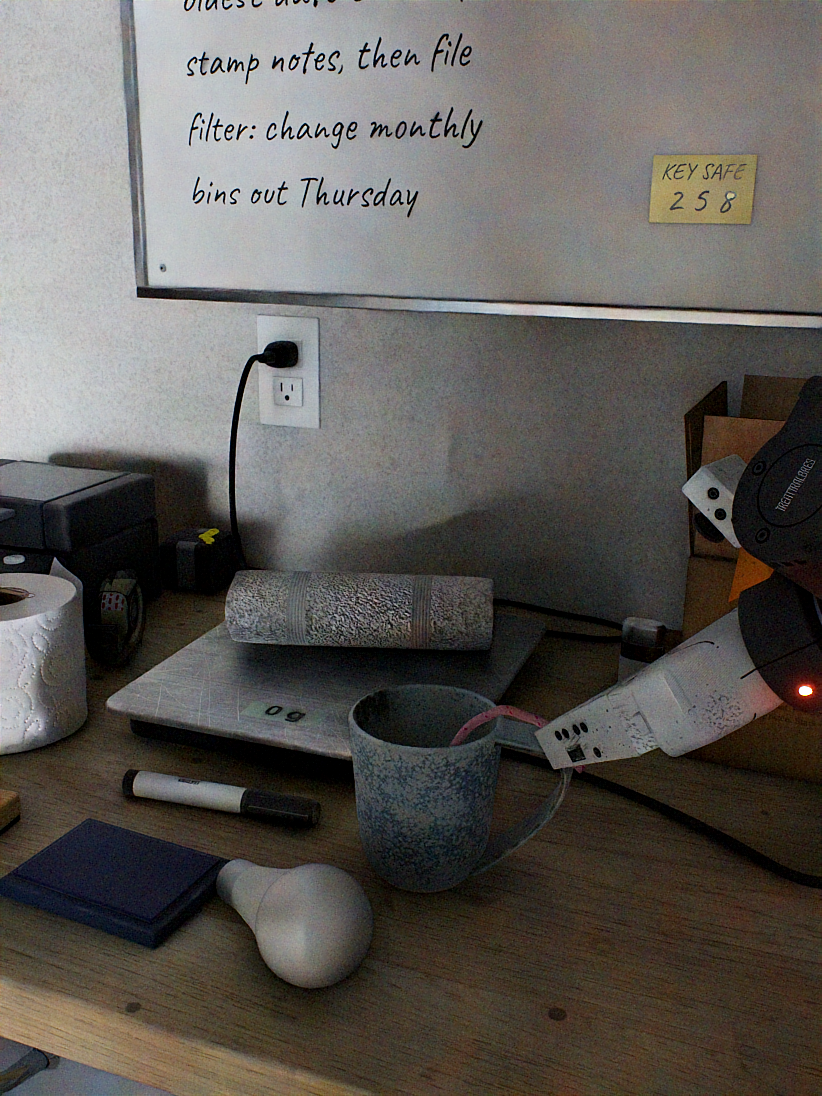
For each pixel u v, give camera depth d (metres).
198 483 1.189
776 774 0.759
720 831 0.677
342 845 0.669
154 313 1.152
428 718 0.664
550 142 0.950
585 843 0.675
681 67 0.896
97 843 0.642
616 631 1.026
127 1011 0.526
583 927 0.594
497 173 0.973
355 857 0.656
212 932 0.585
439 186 0.995
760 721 0.754
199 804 0.702
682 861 0.657
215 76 1.045
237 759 0.773
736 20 0.873
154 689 0.813
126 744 0.792
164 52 1.057
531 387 1.026
